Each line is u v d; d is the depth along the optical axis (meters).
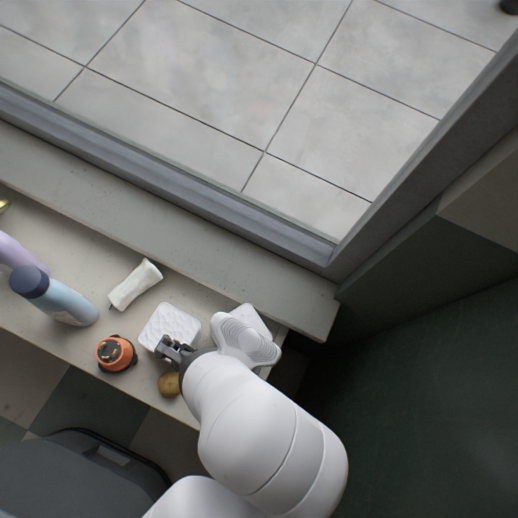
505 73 0.303
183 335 0.693
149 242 0.778
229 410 0.240
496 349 0.419
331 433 0.267
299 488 0.232
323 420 0.880
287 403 0.252
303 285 0.782
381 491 0.505
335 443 0.259
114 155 0.790
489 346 0.432
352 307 0.772
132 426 1.215
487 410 0.388
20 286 0.549
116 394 1.242
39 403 1.209
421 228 0.457
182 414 0.730
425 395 0.512
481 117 0.342
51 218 0.838
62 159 0.821
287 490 0.230
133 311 0.787
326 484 0.238
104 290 0.796
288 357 1.345
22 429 1.180
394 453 0.518
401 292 0.621
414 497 0.434
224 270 0.775
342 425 0.750
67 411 1.210
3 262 0.655
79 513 0.875
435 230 0.449
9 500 0.870
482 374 0.421
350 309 0.786
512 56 0.293
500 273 0.464
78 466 0.906
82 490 0.891
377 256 0.590
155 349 0.473
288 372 1.327
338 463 0.248
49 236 0.823
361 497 0.545
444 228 0.439
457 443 0.407
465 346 0.477
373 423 0.622
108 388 1.246
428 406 0.493
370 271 0.607
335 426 0.785
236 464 0.223
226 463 0.225
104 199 0.800
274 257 0.797
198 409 0.340
